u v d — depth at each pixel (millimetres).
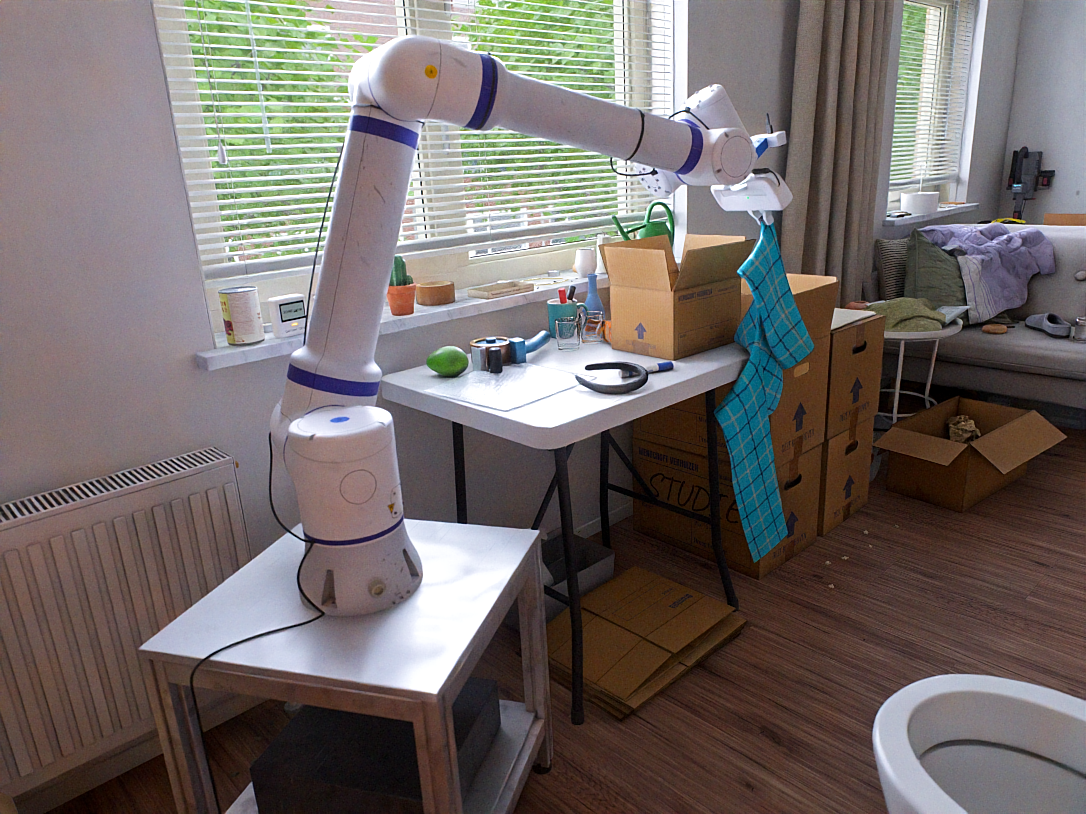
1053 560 2259
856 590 2157
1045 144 4391
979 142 4238
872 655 1880
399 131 1263
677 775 1547
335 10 1709
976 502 2620
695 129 1390
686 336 1810
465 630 1140
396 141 1264
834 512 2487
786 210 2909
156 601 1477
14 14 1275
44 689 1370
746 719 1689
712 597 2159
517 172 2151
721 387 2170
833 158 2913
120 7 1375
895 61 3401
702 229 2667
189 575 1512
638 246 1975
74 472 1463
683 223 2610
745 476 1832
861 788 1493
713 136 1388
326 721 1376
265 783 1277
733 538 2261
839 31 2770
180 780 1210
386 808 1218
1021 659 1838
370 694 1041
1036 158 4341
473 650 1134
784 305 1738
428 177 1962
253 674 1087
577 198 2332
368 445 1153
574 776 1557
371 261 1294
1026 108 4414
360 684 1038
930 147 3964
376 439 1162
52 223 1366
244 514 1571
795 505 2291
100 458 1490
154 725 1524
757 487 1864
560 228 2289
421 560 1349
